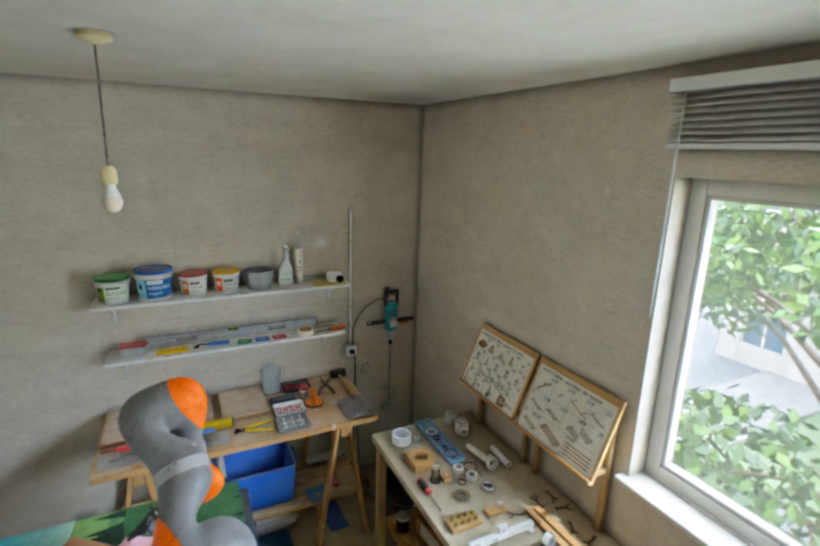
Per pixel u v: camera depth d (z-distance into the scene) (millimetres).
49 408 2519
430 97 2610
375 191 3047
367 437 3438
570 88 1940
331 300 3082
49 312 2424
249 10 1055
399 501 2824
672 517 1619
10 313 2354
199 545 1095
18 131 2213
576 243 1971
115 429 2449
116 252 2495
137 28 1246
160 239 2571
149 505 1844
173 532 1104
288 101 2699
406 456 2328
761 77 1265
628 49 1330
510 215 2345
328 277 2883
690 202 1611
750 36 1156
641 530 1786
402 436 2533
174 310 2682
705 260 1638
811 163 1230
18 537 1677
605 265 1846
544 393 2105
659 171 1613
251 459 2895
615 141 1763
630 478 1809
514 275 2351
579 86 1897
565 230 2021
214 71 1922
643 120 1653
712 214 1599
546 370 2134
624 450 1829
